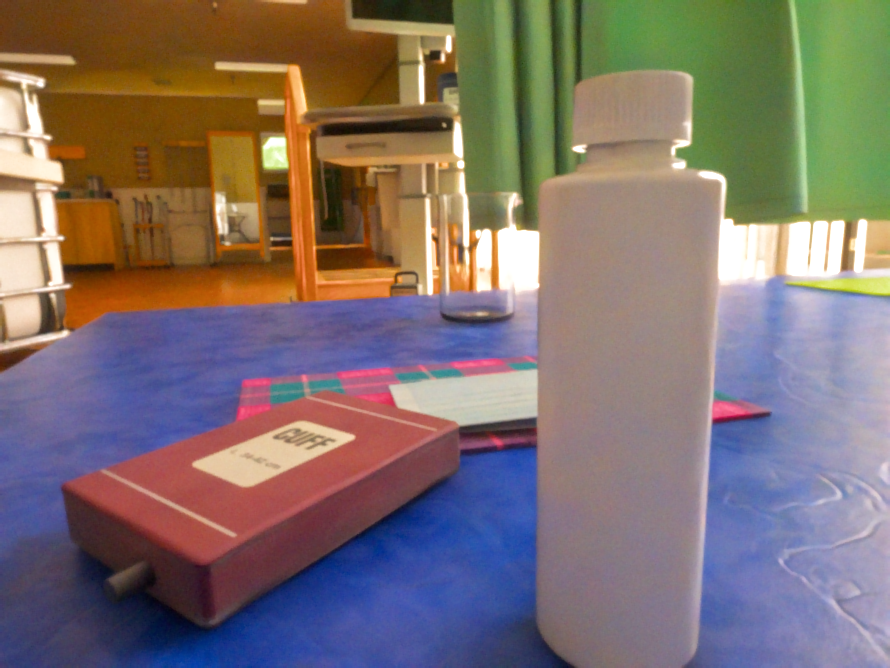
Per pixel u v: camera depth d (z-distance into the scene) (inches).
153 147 320.53
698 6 61.31
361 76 429.55
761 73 56.50
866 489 11.68
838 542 9.86
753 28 57.64
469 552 9.77
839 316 30.03
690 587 6.92
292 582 9.08
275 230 597.43
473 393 16.36
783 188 55.38
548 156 62.49
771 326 27.81
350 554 9.79
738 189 58.75
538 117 60.92
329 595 8.75
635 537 6.58
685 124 6.32
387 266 295.96
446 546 9.96
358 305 37.81
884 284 41.10
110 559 9.14
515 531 10.39
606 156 6.48
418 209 82.79
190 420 16.63
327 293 112.54
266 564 8.61
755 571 9.11
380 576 9.17
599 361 6.35
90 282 248.71
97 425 16.42
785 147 54.99
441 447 11.79
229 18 299.75
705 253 6.19
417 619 8.18
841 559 9.38
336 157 69.54
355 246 505.44
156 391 19.61
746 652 7.45
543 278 6.85
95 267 305.90
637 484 6.47
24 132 98.97
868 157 68.48
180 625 8.19
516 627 7.98
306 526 9.13
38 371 22.81
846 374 19.62
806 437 14.36
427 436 11.52
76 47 343.46
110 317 35.52
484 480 12.42
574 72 61.83
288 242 519.52
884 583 8.76
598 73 63.63
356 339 27.17
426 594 8.72
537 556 7.64
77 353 25.75
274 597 8.73
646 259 6.03
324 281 113.17
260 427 12.12
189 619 8.18
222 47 349.83
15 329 100.88
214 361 23.56
